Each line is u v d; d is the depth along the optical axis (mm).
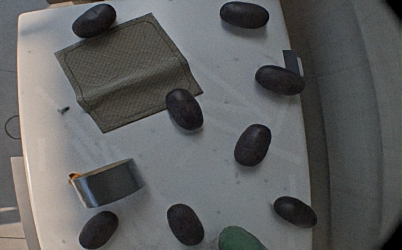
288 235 365
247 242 288
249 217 367
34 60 375
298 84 332
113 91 355
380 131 335
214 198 368
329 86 445
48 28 378
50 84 374
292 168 371
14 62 1231
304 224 323
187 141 371
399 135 291
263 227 366
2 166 1205
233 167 370
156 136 371
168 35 377
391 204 302
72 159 369
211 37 379
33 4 1247
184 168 369
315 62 476
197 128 347
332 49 418
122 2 381
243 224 366
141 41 377
